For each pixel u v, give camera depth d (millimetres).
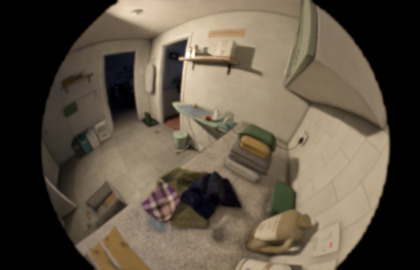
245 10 373
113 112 2606
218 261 185
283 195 354
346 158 139
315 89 255
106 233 119
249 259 168
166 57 1938
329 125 296
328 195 164
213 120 1102
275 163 663
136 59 1334
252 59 750
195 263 168
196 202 327
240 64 846
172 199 343
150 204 297
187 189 374
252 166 459
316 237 93
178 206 320
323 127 355
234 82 994
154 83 1876
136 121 2351
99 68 698
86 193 545
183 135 1726
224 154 644
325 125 337
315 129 449
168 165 1510
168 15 476
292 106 762
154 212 281
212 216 333
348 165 121
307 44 75
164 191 363
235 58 834
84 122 926
